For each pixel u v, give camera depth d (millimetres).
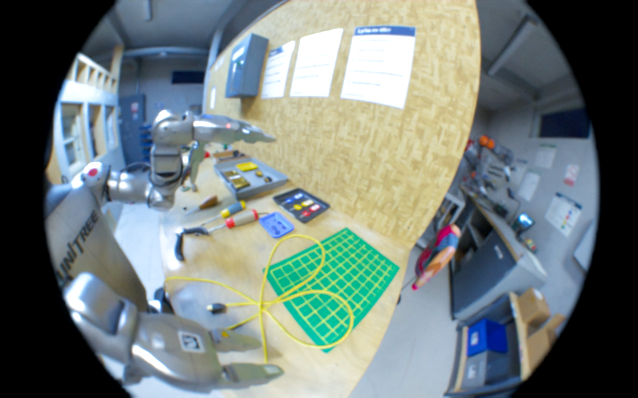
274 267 284
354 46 311
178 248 221
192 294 163
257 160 776
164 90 1751
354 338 169
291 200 539
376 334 174
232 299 192
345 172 483
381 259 355
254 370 63
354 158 449
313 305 223
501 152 722
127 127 1116
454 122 237
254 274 257
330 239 401
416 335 616
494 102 1187
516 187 770
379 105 348
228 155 865
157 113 1892
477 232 1101
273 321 180
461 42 124
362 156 430
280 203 480
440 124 263
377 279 295
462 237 1375
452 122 241
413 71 252
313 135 520
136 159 1612
